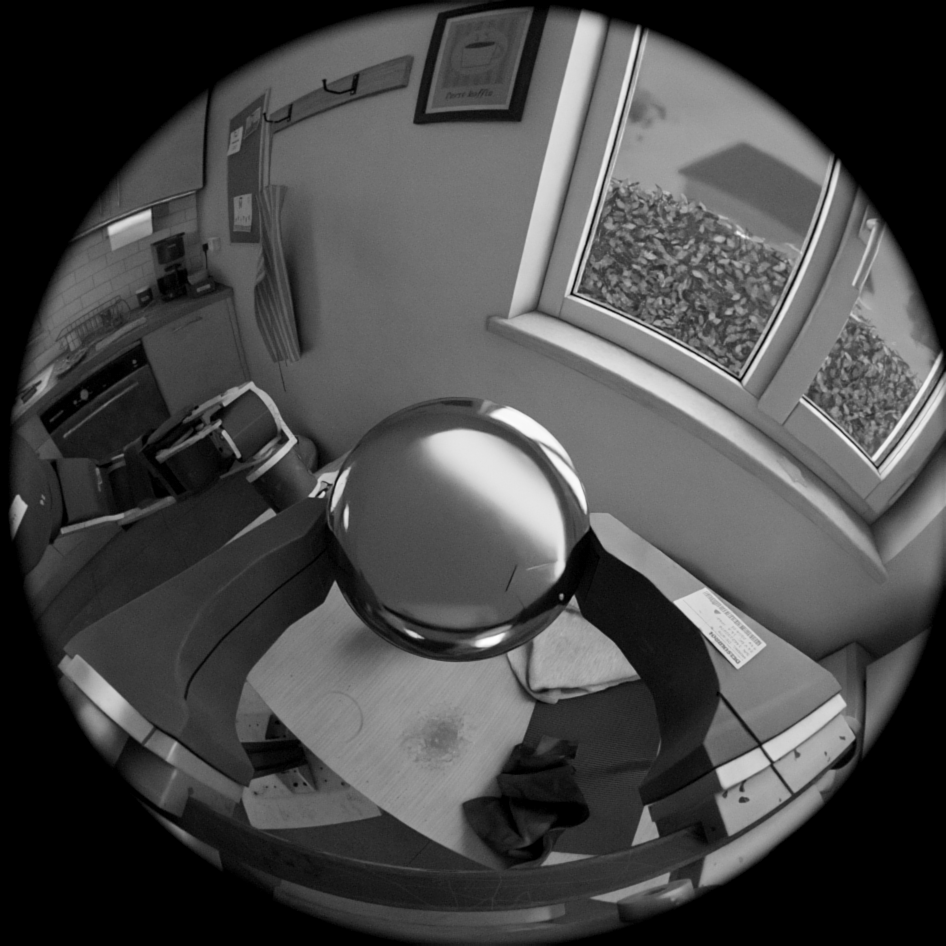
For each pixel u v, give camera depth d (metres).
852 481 0.341
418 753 0.328
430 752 0.332
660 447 0.493
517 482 0.082
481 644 0.075
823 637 0.420
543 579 0.078
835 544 0.345
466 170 0.379
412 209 0.471
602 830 0.254
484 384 0.633
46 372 0.476
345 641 0.420
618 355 0.508
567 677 0.409
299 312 0.850
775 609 0.487
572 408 0.553
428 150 0.377
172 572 0.996
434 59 0.226
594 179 0.376
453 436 0.082
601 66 0.210
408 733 0.346
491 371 0.605
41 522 0.075
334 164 0.466
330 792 0.405
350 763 0.297
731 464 0.427
